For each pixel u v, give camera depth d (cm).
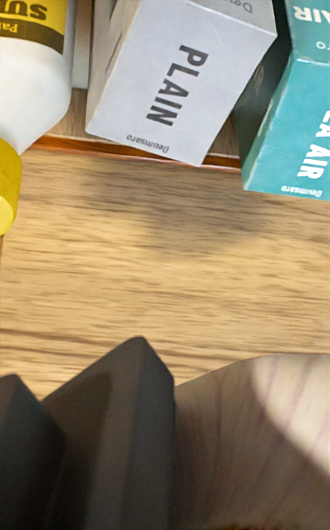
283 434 7.1
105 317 35.8
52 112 32.5
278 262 39.6
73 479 6.1
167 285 37.5
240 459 7.1
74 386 7.8
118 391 6.9
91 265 37.4
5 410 6.2
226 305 37.4
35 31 32.9
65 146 41.2
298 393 7.3
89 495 5.7
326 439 6.9
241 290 38.1
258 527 6.7
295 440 7.0
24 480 5.9
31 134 31.8
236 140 43.7
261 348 36.3
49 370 33.7
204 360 35.4
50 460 6.4
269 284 38.7
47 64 32.1
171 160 42.0
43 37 32.9
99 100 31.3
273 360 8.0
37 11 33.7
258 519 6.8
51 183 40.1
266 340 36.6
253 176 34.7
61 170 40.8
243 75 30.4
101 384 7.3
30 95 31.4
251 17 28.9
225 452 7.2
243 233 40.4
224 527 6.9
